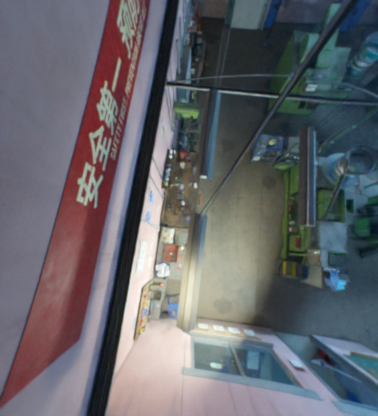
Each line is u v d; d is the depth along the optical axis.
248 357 3.177
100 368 1.767
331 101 2.655
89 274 1.380
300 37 4.522
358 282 4.688
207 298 4.629
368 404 3.628
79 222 1.181
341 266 4.760
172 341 3.284
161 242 4.107
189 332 3.628
